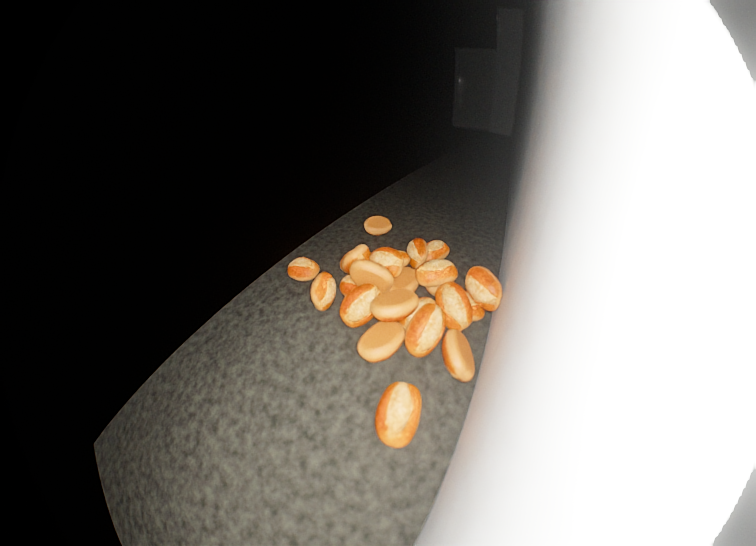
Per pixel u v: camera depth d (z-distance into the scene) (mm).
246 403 363
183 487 208
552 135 235
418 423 350
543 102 327
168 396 336
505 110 5063
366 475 285
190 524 163
